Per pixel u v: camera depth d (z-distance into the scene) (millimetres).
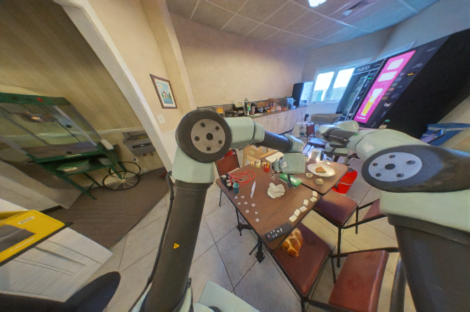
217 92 2912
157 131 1723
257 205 857
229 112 2854
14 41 1628
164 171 2644
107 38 1288
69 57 1765
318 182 1006
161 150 1886
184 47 2282
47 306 941
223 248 1268
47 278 1056
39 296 1051
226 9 1992
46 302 935
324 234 1351
